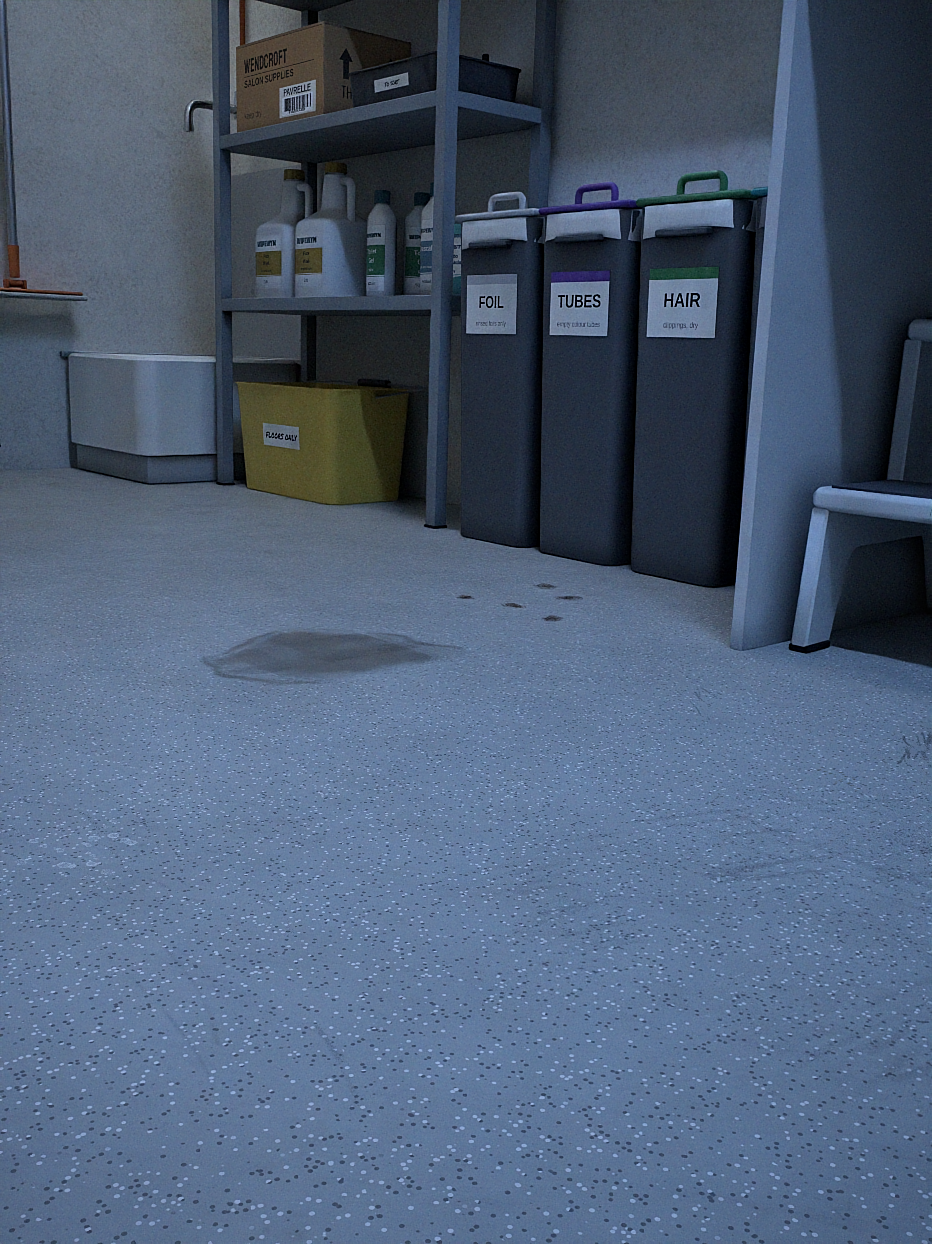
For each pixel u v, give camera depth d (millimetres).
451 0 2145
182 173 3278
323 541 2153
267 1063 587
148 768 985
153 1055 591
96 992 646
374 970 678
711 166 2110
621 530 1990
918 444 1551
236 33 3181
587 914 755
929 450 1575
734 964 698
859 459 1538
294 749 1043
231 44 3205
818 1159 530
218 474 2952
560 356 2002
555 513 2062
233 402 2988
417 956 695
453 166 2216
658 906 769
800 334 1405
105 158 3134
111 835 850
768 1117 558
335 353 3018
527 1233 480
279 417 2723
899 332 1543
